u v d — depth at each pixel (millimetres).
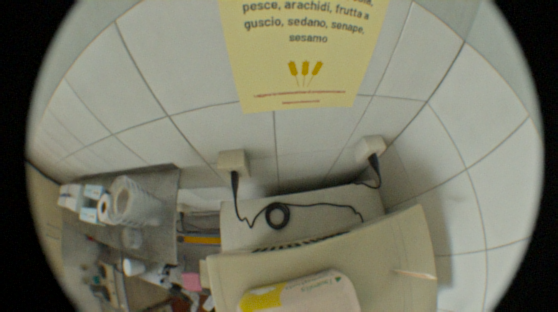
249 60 176
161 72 153
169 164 360
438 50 145
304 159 456
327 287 135
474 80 118
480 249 95
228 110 250
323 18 133
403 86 234
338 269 190
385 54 176
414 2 87
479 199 133
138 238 261
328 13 127
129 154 287
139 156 307
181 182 487
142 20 80
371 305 149
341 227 456
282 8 120
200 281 732
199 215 976
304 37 156
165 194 349
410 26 124
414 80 218
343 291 130
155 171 382
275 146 377
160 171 384
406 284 157
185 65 159
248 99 235
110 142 226
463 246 147
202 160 378
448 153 228
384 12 114
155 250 266
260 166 456
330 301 124
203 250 855
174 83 176
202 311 1094
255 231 450
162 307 807
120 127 205
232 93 220
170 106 210
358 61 189
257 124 294
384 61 188
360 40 158
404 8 101
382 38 152
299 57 182
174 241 291
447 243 200
